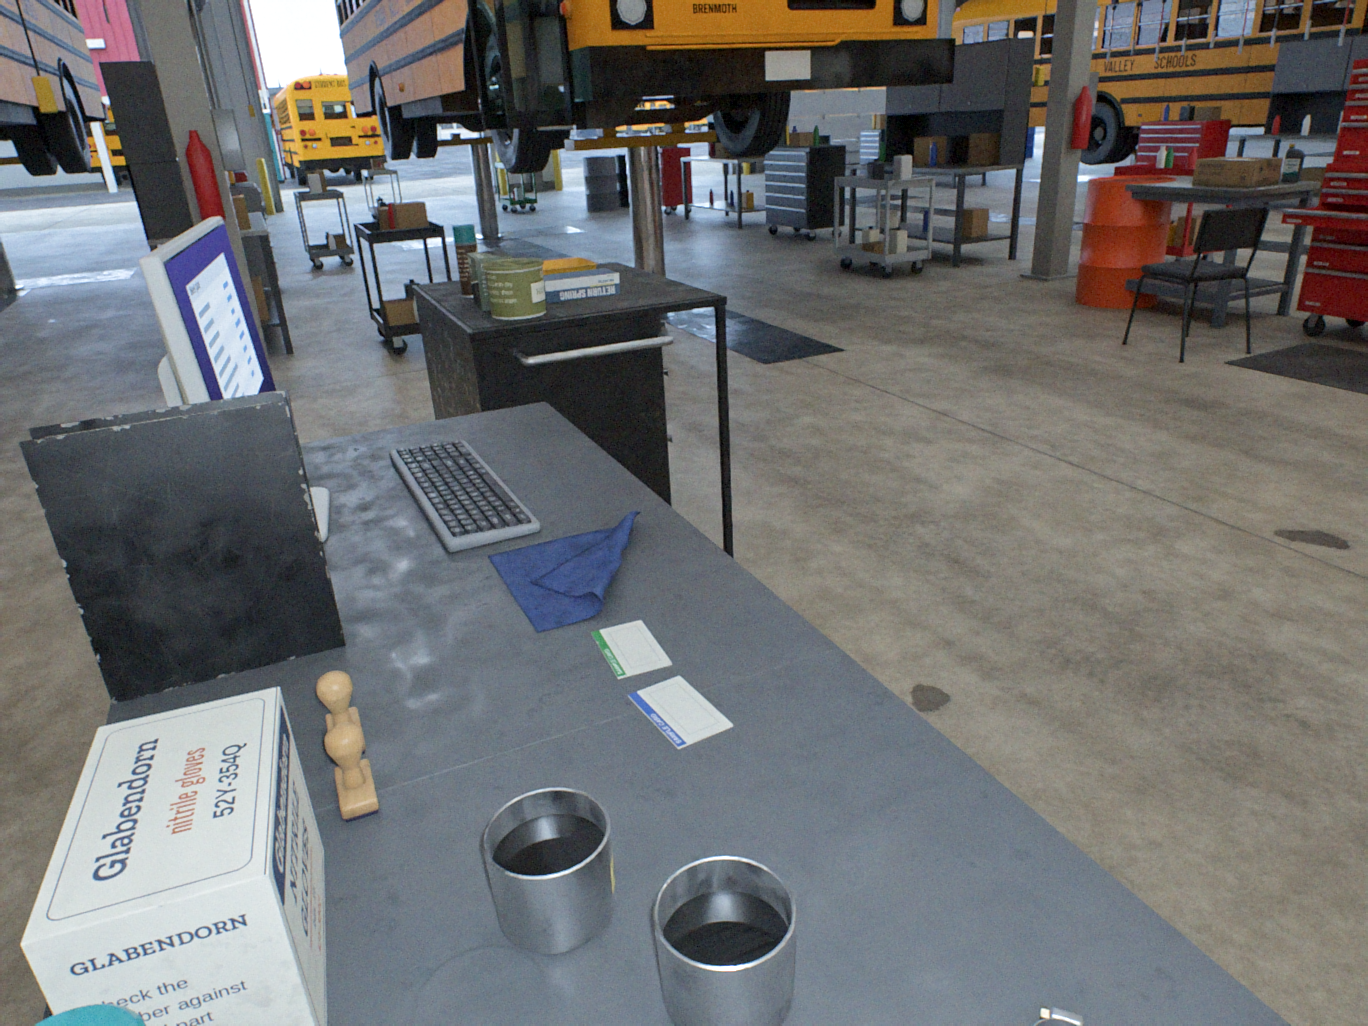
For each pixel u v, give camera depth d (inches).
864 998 23.42
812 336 249.89
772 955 21.29
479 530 50.13
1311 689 93.59
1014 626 107.70
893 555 126.23
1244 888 70.78
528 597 44.08
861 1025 22.73
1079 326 245.25
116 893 19.59
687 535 49.81
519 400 94.73
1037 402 186.10
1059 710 92.55
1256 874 71.98
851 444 168.51
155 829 21.37
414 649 40.30
